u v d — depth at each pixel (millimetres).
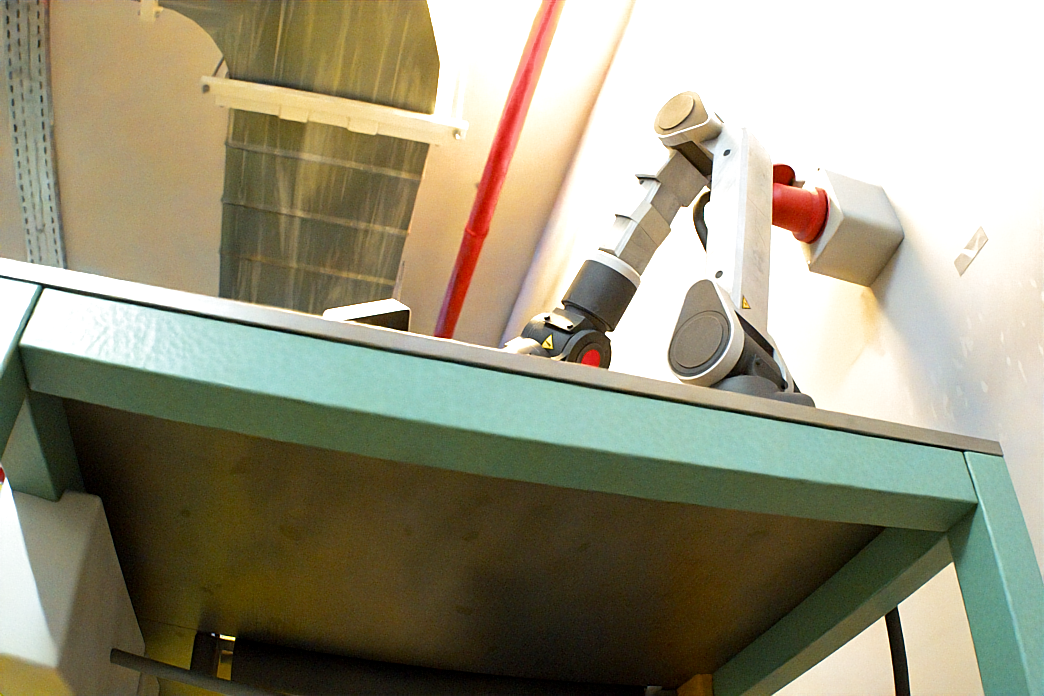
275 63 1643
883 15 939
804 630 631
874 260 883
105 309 383
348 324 418
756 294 675
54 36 2087
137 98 2282
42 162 2374
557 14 1898
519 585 609
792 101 1168
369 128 1740
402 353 419
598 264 802
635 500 522
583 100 2349
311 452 483
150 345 378
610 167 2078
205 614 667
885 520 473
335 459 488
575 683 775
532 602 631
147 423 464
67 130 2344
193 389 377
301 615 658
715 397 456
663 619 660
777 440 451
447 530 548
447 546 564
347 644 702
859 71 989
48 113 2244
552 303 2424
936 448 485
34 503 453
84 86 2230
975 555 458
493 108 2369
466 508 527
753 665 694
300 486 510
